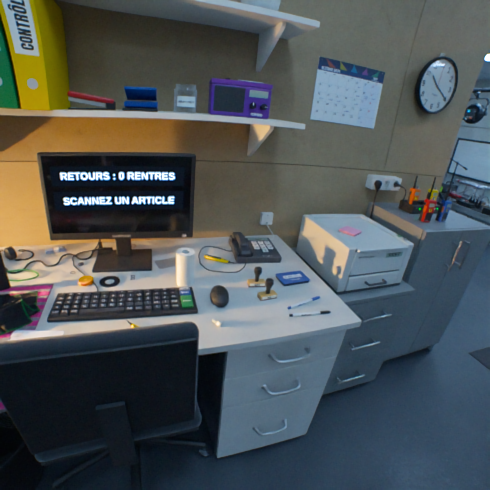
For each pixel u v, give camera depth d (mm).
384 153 1530
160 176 1035
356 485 1082
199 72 1103
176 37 1022
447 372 1670
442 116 1542
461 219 1532
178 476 1064
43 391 512
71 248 1188
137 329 560
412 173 1651
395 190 1603
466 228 1392
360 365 1431
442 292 1536
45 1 744
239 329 854
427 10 1253
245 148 1298
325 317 938
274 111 1261
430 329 1675
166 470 1079
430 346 1841
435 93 1419
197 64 1088
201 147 1239
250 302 980
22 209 1113
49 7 772
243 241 1245
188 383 633
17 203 1097
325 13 1132
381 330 1349
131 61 1014
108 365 531
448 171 6523
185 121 1172
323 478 1099
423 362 1742
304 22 906
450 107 1532
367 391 1524
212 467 1110
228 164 1307
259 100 1040
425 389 1546
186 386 637
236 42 1091
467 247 1433
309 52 1187
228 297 958
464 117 3267
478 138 6170
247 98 1028
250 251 1206
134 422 649
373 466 1152
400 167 1604
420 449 1230
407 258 1258
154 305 882
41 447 591
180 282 1016
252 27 1018
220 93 1001
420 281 1415
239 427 1056
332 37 1185
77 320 799
